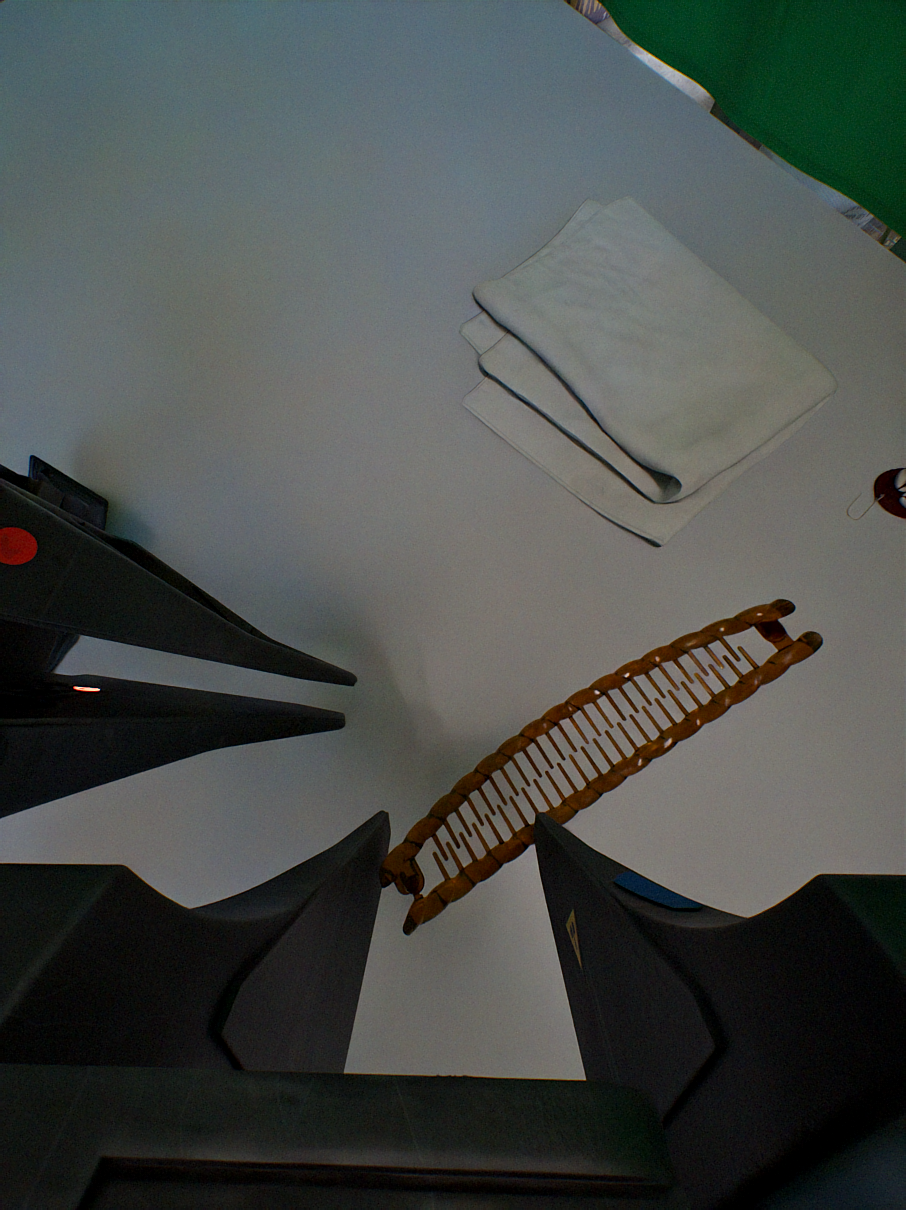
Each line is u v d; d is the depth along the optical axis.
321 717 0.111
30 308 0.311
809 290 0.295
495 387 0.281
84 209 0.332
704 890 0.213
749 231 0.309
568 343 0.266
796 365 0.255
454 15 0.374
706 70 0.336
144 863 0.223
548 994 0.205
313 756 0.233
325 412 0.283
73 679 0.100
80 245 0.324
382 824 0.125
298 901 0.069
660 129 0.335
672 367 0.264
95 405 0.290
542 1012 0.203
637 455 0.250
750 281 0.298
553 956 0.208
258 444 0.279
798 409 0.249
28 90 0.366
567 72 0.353
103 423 0.286
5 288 0.316
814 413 0.265
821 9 0.268
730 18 0.309
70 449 0.282
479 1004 0.204
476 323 0.294
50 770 0.065
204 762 0.234
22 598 0.059
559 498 0.264
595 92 0.346
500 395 0.280
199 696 0.108
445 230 0.317
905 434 0.268
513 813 0.223
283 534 0.264
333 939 0.083
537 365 0.277
